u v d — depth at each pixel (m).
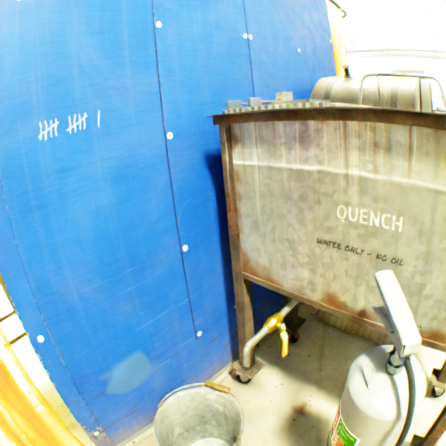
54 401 1.054
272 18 1.120
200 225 1.008
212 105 0.959
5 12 0.406
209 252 1.060
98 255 0.751
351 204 0.602
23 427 0.850
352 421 0.425
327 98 1.245
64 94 0.601
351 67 6.434
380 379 0.420
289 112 0.653
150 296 0.903
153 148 0.830
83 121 0.657
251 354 1.109
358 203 0.587
